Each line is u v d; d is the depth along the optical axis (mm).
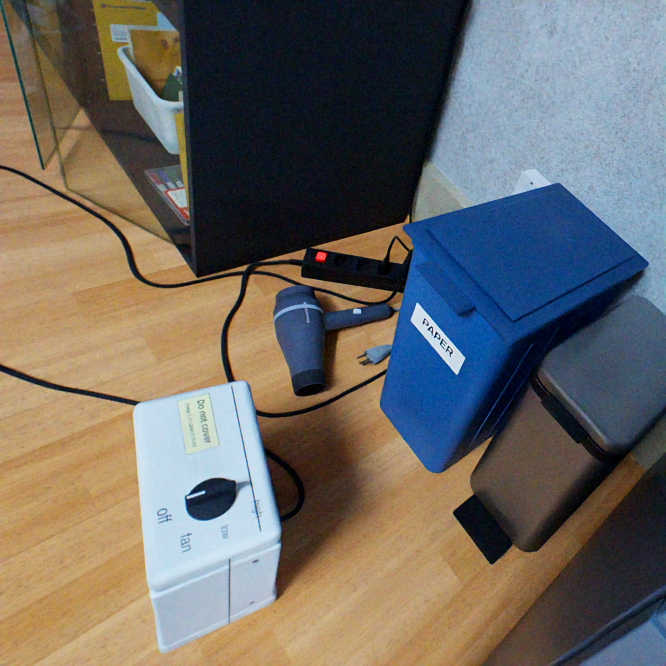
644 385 714
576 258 767
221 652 625
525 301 657
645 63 826
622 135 888
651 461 1039
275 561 579
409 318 756
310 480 798
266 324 954
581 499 718
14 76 1138
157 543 491
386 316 1054
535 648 393
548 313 667
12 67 1154
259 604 651
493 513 836
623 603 256
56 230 923
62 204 964
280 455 806
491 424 890
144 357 829
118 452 726
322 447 839
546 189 884
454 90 1113
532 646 416
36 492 662
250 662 629
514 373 745
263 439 813
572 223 830
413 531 804
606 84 880
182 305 916
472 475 862
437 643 716
